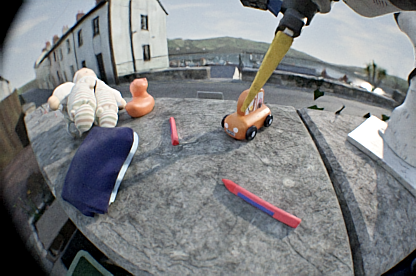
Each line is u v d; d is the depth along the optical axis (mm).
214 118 296
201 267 72
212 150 209
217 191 145
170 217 112
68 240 255
